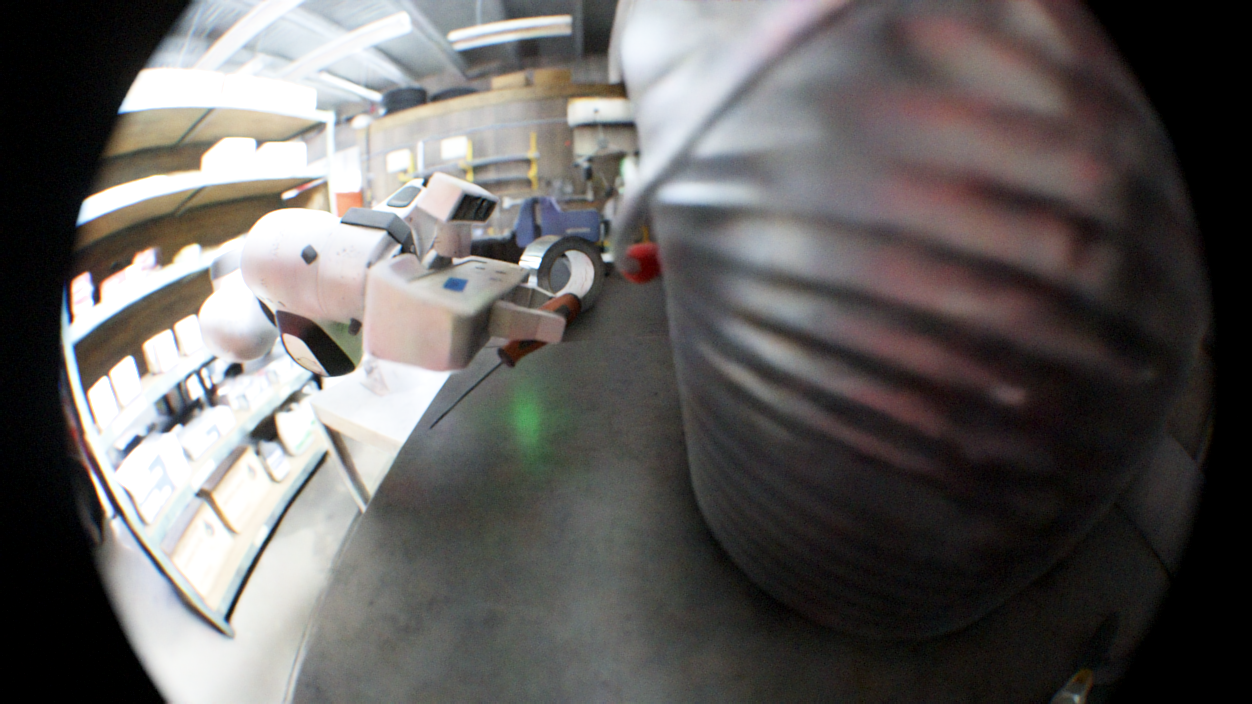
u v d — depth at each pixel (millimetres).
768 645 115
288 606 637
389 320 153
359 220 192
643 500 201
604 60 5511
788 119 51
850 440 71
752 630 123
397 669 91
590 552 167
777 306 75
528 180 3711
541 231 1158
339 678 75
